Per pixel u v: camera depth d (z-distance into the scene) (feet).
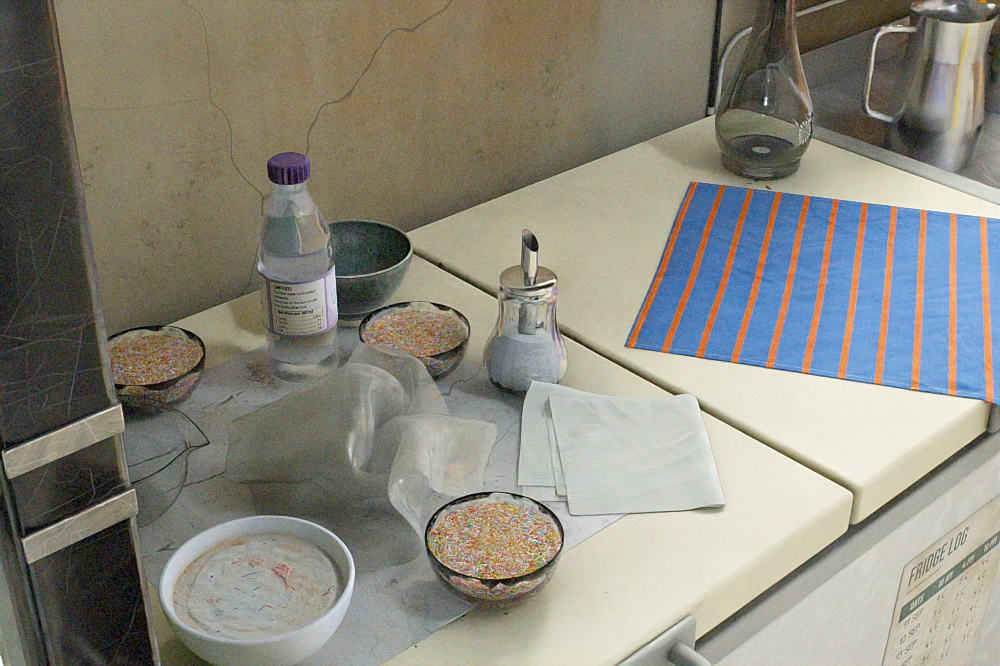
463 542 3.235
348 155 4.949
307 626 2.878
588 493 3.580
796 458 3.772
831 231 4.925
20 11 1.434
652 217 5.020
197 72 4.383
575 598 3.255
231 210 4.686
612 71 5.760
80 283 1.612
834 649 4.003
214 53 4.399
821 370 4.123
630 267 4.686
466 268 4.671
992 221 5.007
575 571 3.338
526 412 3.896
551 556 3.213
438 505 3.553
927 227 4.955
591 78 5.687
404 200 5.225
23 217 1.528
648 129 6.076
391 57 4.909
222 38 4.397
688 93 6.174
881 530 3.883
